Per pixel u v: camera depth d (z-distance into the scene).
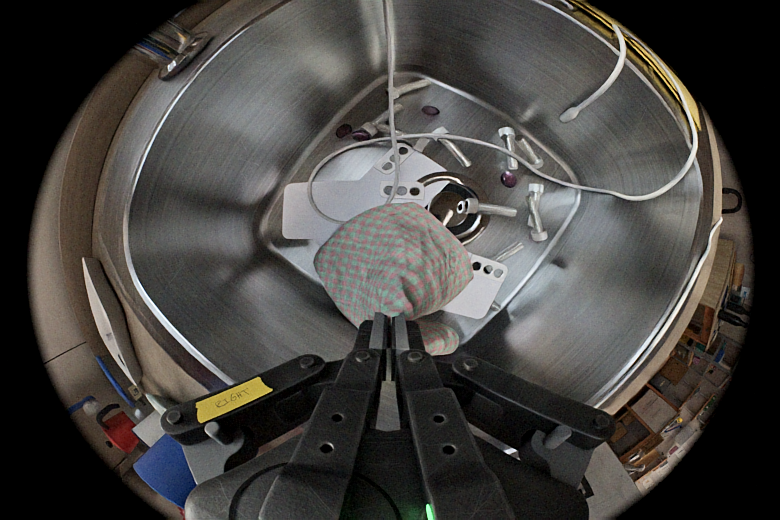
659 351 0.057
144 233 0.075
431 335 0.145
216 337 0.091
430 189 0.186
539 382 0.111
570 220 0.178
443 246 0.173
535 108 0.119
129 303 0.070
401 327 0.089
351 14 0.051
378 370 0.060
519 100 0.122
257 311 0.132
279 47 0.055
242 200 0.158
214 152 0.095
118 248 0.062
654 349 0.054
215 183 0.116
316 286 0.213
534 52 0.057
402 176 0.185
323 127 0.170
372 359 0.064
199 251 0.127
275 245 0.211
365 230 0.181
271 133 0.126
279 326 0.134
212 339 0.088
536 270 0.195
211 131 0.079
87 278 0.061
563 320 0.129
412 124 0.170
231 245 0.163
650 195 0.072
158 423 0.101
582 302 0.121
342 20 0.054
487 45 0.073
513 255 0.197
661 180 0.061
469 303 0.194
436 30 0.074
